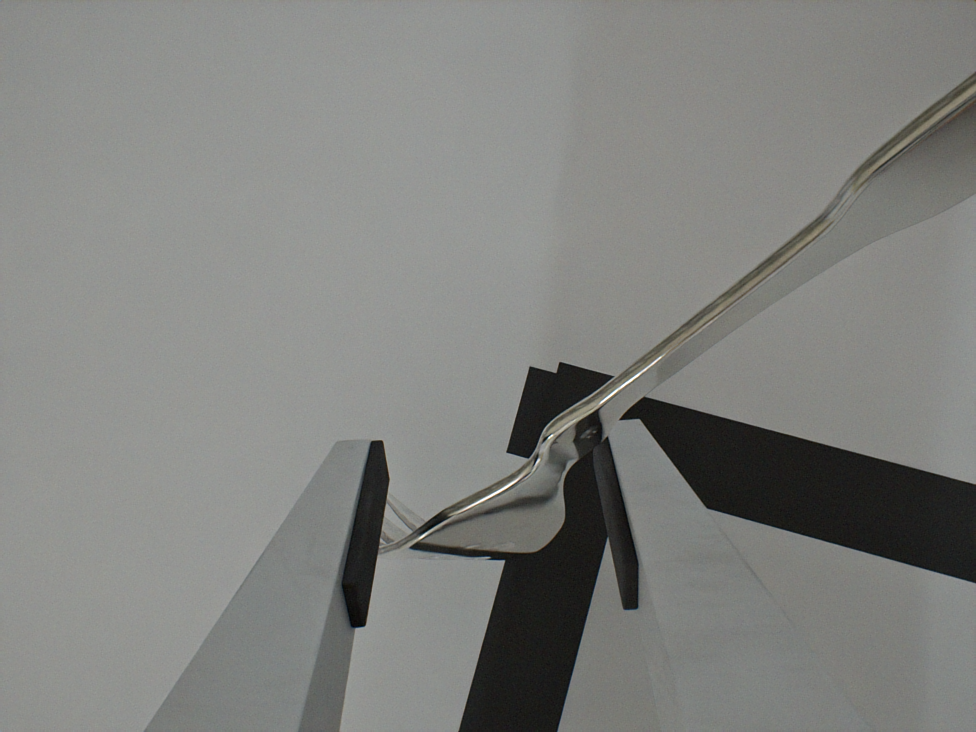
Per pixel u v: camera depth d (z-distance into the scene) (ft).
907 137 0.226
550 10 0.944
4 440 0.923
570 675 0.838
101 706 0.873
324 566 0.338
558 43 0.938
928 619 0.820
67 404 0.923
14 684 0.883
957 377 0.850
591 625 0.845
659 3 0.935
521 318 0.896
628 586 0.340
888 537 0.833
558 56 0.935
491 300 0.901
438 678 0.849
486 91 0.936
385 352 0.903
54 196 0.961
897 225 0.262
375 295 0.913
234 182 0.945
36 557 0.901
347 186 0.933
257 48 0.967
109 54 0.981
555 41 0.938
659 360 0.321
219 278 0.930
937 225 0.874
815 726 0.250
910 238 0.875
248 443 0.900
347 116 0.946
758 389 0.865
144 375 0.921
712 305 0.299
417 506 0.876
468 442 0.881
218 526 0.890
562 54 0.935
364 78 0.951
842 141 0.895
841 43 0.911
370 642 0.860
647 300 0.888
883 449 0.846
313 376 0.905
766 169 0.898
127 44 0.981
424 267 0.913
